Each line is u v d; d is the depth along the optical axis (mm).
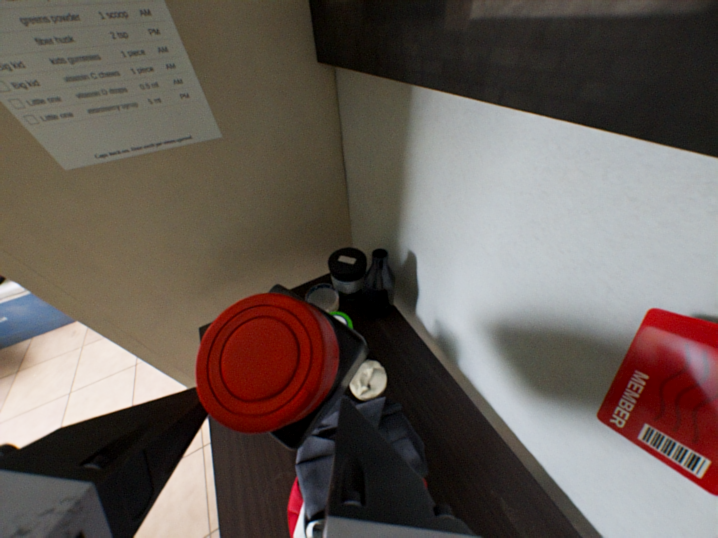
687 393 141
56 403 1267
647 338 159
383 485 80
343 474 83
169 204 442
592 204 187
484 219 280
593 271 204
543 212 221
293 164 503
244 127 425
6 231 364
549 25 144
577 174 188
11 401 1287
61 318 1557
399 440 366
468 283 346
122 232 434
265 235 572
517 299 283
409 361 465
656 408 150
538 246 237
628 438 159
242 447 386
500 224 264
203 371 106
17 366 1422
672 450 142
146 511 86
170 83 350
